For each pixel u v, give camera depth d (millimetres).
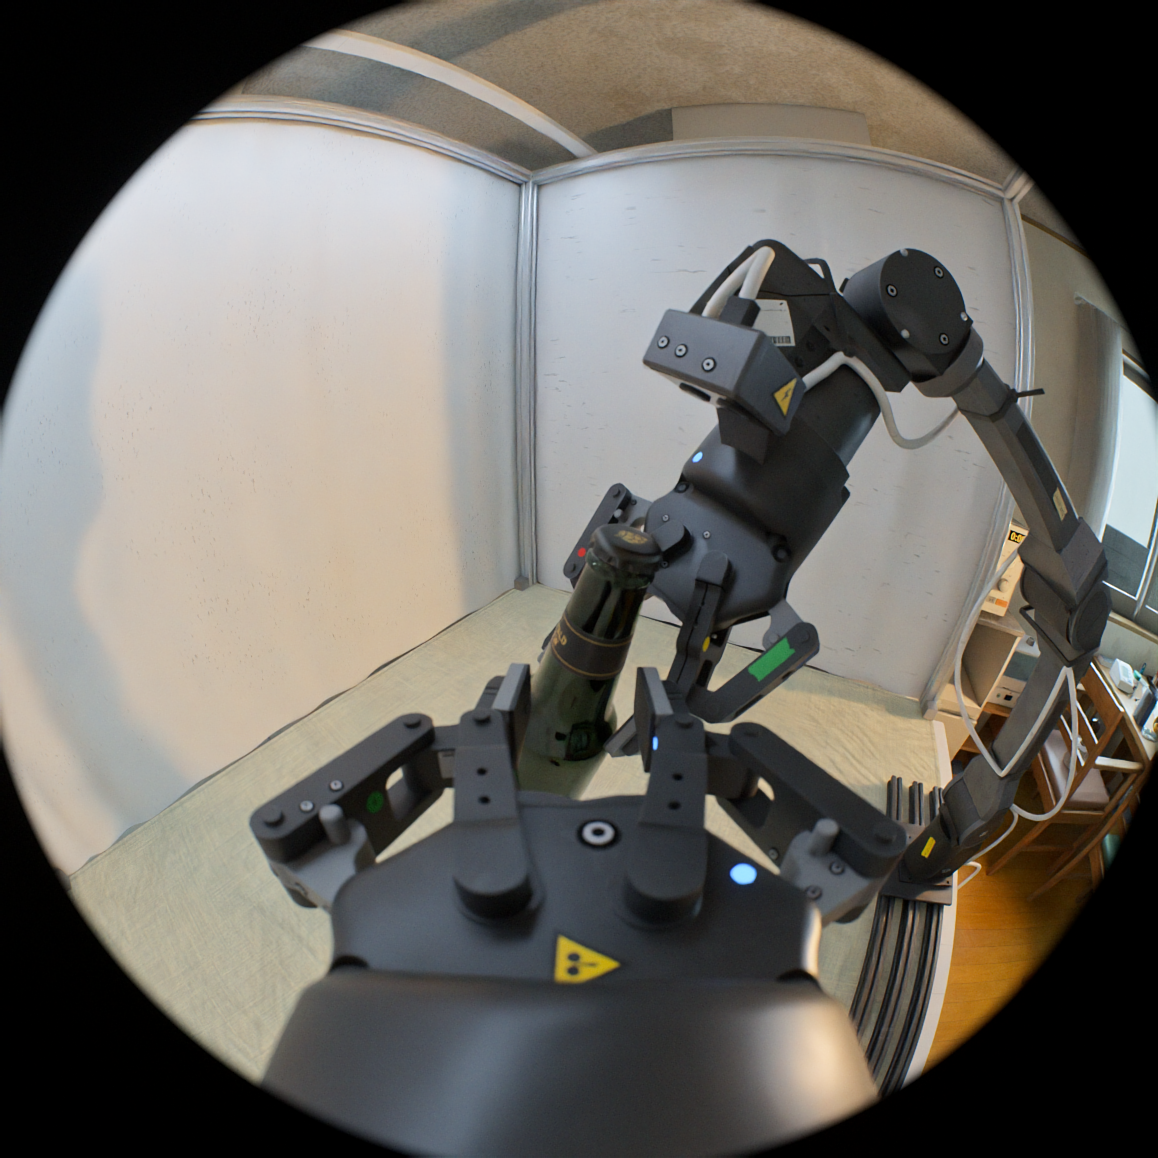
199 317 302
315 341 471
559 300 766
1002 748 243
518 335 814
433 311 631
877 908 308
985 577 494
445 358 694
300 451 511
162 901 220
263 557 504
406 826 90
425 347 648
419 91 556
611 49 433
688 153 477
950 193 268
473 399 782
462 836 57
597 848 65
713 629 186
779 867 77
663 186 549
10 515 120
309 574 580
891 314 128
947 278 108
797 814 75
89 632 261
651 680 136
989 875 719
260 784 463
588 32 358
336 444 570
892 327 133
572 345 801
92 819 217
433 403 708
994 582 232
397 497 698
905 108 303
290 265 377
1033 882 566
